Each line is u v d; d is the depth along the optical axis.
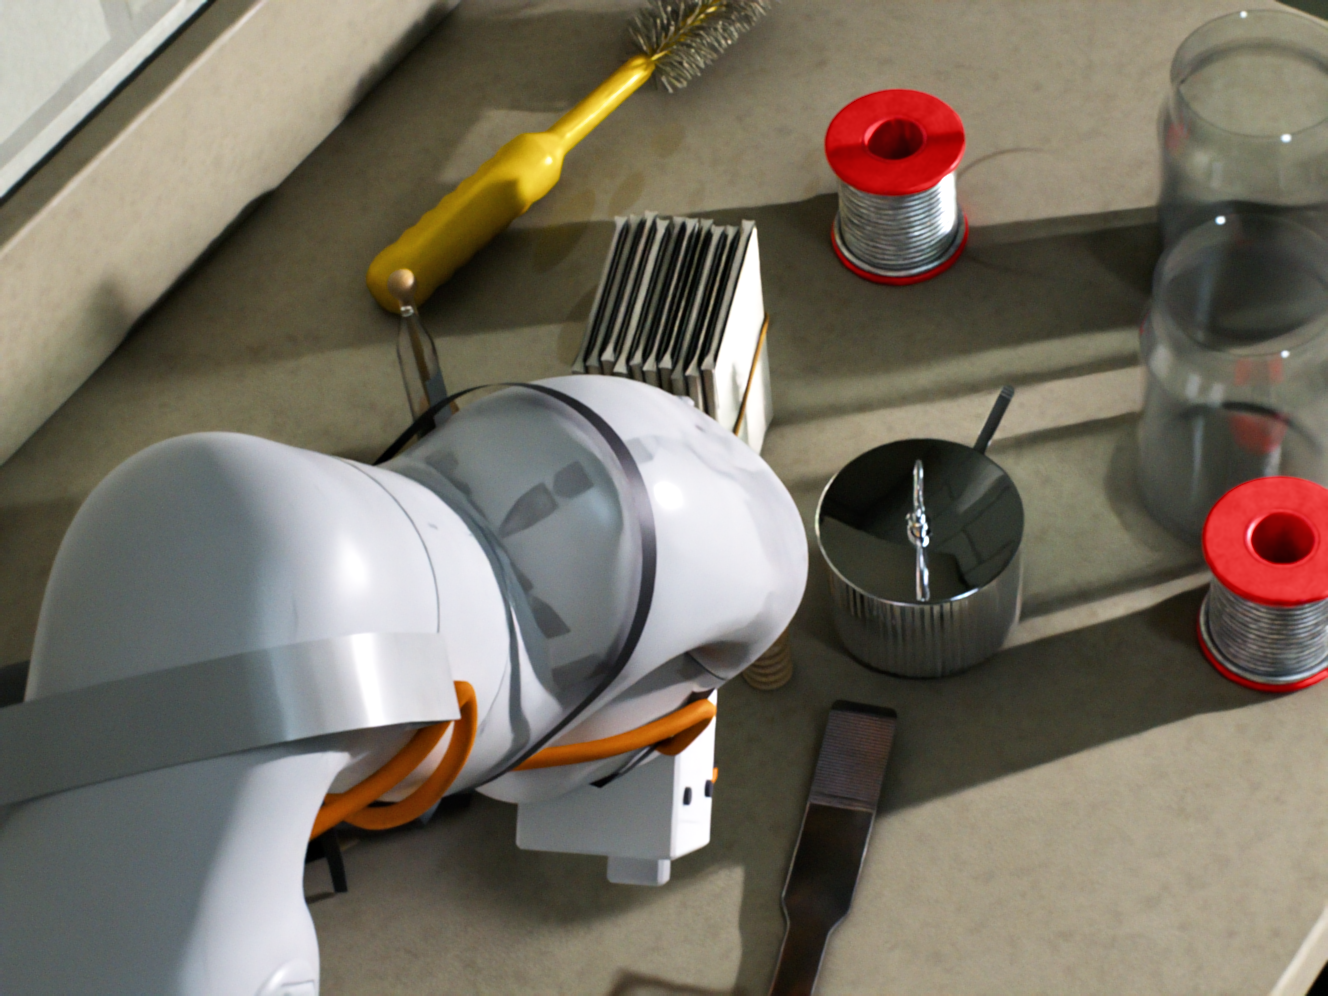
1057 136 1.438
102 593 0.681
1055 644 1.272
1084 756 1.239
